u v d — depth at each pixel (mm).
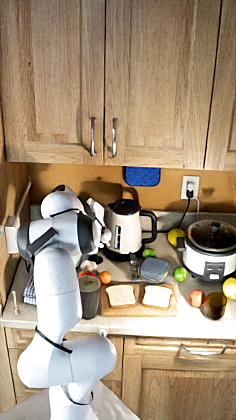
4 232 1898
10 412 1574
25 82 1707
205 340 1931
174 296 1977
